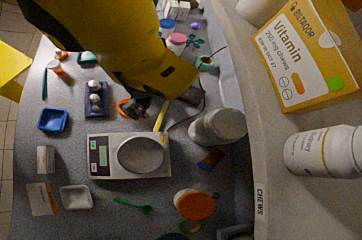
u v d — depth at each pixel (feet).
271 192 0.373
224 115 1.208
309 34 0.290
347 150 0.250
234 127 1.204
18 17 4.373
